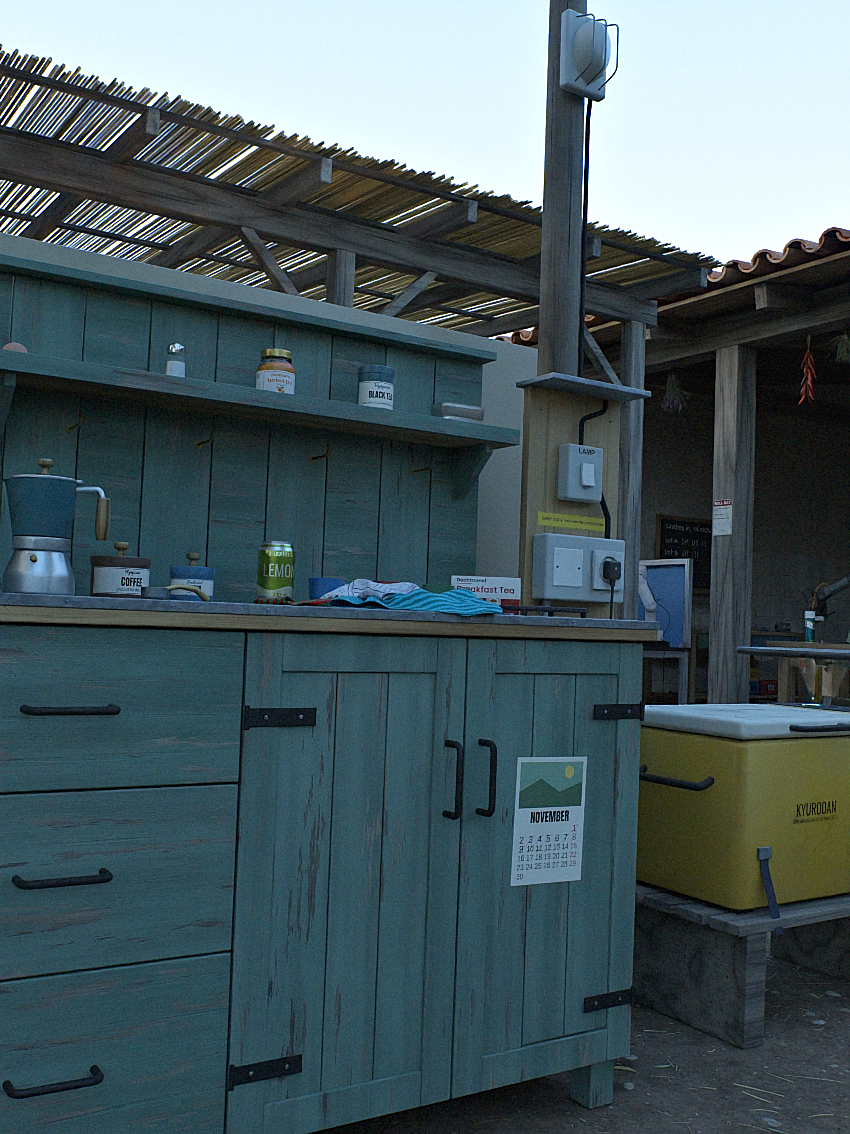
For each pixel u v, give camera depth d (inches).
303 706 62.92
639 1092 78.32
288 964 62.08
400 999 66.01
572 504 95.24
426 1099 66.59
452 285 225.72
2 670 53.84
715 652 266.48
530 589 92.57
